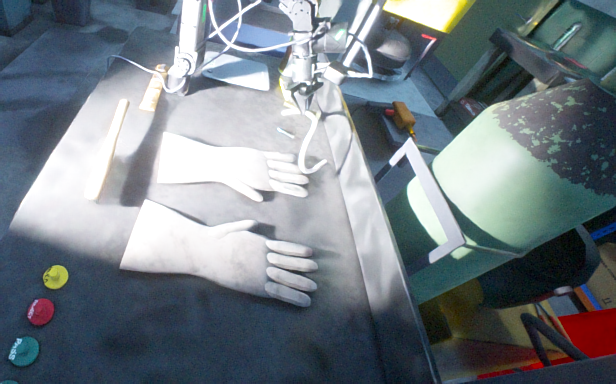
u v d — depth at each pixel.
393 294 0.483
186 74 0.801
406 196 0.627
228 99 0.893
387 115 1.174
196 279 0.514
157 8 3.336
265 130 0.826
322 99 0.947
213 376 0.420
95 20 2.945
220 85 0.937
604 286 1.563
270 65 1.092
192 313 0.475
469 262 0.531
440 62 3.414
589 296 1.595
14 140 1.726
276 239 0.597
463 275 0.561
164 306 0.474
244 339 0.462
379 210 0.568
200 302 0.489
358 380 0.446
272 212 0.641
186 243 0.541
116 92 0.821
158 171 0.660
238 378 0.423
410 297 0.449
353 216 0.651
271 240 0.575
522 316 0.425
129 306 0.465
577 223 0.417
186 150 0.695
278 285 0.514
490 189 0.457
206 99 0.873
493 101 2.782
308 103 0.734
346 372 0.452
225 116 0.835
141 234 0.534
